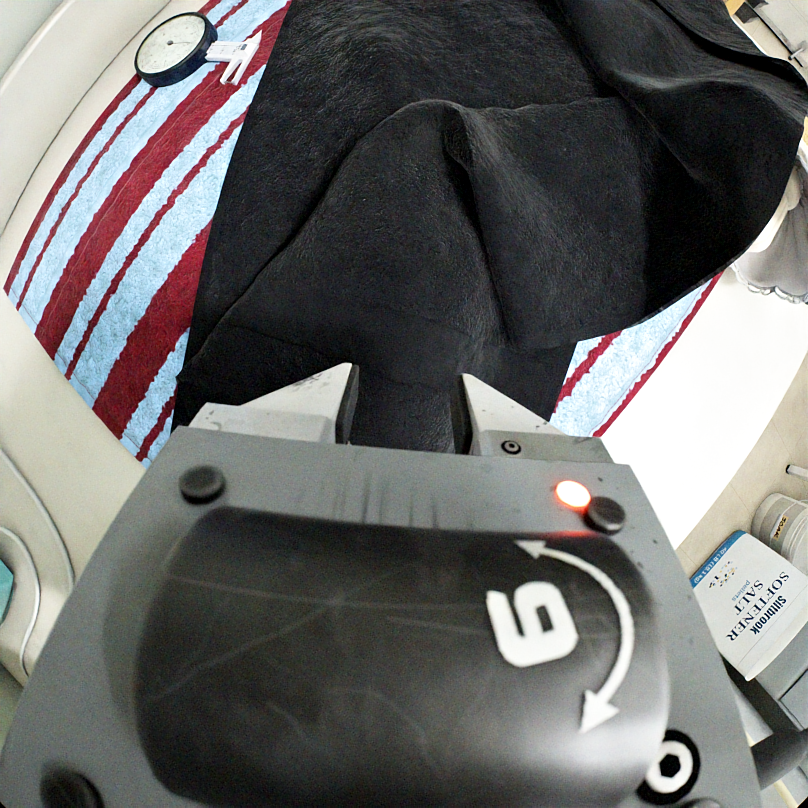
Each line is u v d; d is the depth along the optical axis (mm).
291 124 198
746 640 813
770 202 127
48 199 208
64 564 257
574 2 159
